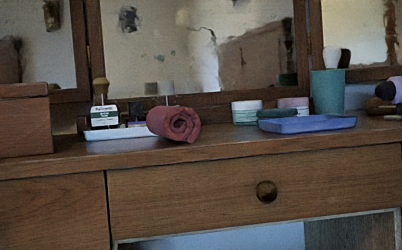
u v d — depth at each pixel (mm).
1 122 847
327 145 877
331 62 1206
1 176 794
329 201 895
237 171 866
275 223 903
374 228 1012
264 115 1069
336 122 920
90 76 1294
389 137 894
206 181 859
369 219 1029
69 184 823
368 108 1161
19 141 855
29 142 859
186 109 861
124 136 1040
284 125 903
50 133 867
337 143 879
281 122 1026
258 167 872
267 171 875
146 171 842
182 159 838
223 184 863
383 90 975
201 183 857
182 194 853
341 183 897
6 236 812
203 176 857
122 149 860
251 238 1383
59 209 823
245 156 857
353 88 1407
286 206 883
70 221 826
